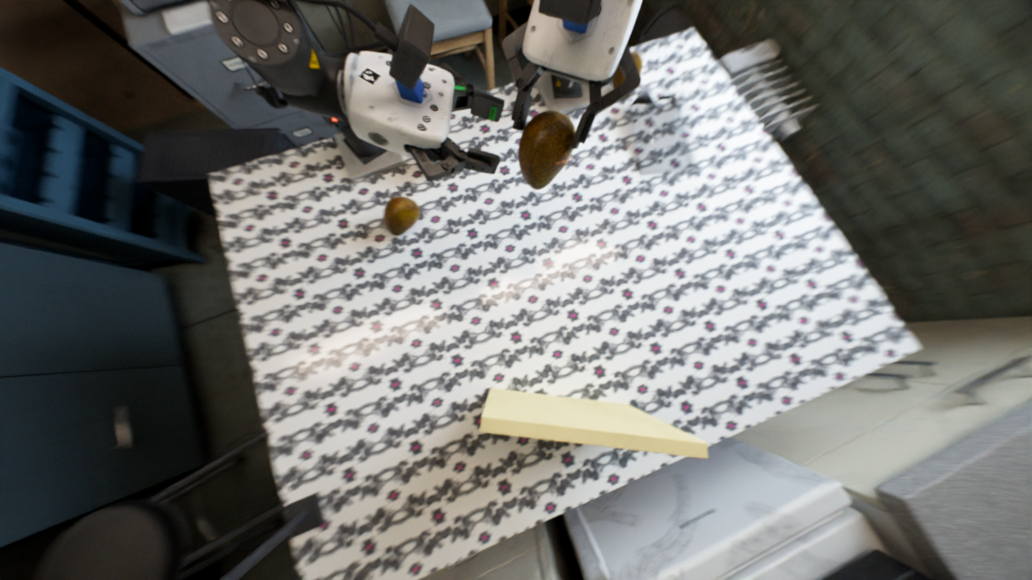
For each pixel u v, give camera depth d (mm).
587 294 610
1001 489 469
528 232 639
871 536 495
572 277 618
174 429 1126
